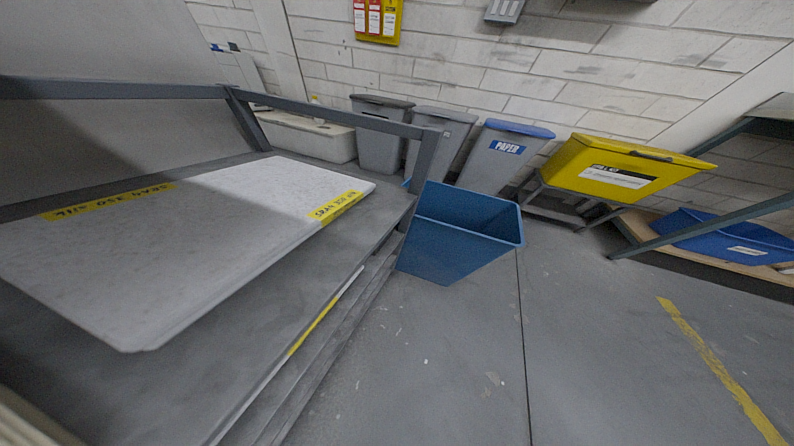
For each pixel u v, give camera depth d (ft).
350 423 1.391
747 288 3.316
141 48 0.754
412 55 3.384
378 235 0.761
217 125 1.087
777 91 2.404
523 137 3.106
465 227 2.303
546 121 3.488
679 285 3.126
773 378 2.103
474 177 4.075
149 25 0.745
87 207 0.586
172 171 0.920
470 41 2.994
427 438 1.386
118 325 0.364
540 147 3.159
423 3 2.846
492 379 1.729
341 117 0.852
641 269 3.324
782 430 1.729
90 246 0.485
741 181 3.222
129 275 0.441
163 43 0.793
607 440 1.512
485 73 3.240
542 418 1.563
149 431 0.307
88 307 0.380
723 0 2.075
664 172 2.631
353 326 1.705
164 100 0.871
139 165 0.902
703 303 2.874
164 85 0.761
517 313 2.299
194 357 0.387
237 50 4.116
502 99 3.446
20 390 0.322
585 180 3.086
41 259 0.443
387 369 1.679
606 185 3.037
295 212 0.710
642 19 2.332
